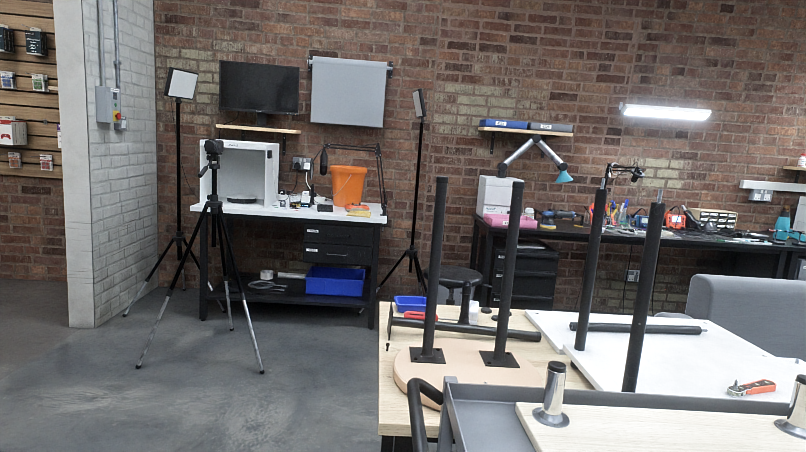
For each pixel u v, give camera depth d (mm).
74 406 2238
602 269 3999
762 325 2013
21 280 3818
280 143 3733
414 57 3660
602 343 1373
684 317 2041
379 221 3135
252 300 3263
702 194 3918
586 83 3738
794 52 3755
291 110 3528
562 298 4028
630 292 4041
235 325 3240
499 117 3758
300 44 3616
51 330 2989
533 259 3277
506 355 1205
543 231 3208
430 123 3748
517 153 3525
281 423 2207
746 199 3938
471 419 830
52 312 3255
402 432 947
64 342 2845
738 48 3735
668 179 3889
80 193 2911
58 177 3692
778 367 1232
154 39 3578
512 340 1386
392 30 3621
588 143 3817
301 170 3774
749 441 802
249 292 3345
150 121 3589
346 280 3409
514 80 3713
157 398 2340
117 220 3222
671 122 3811
